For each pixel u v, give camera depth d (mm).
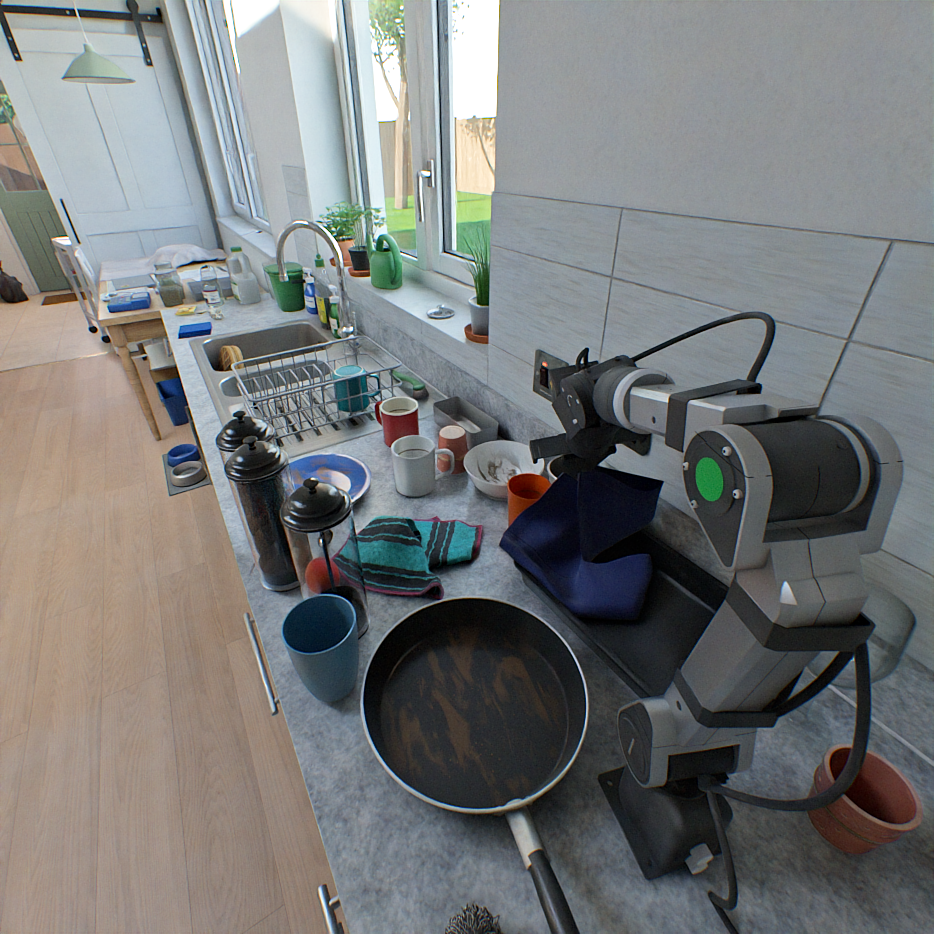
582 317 812
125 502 2467
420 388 1275
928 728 535
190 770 1412
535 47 745
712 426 292
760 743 561
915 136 427
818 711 589
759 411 307
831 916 441
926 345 453
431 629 683
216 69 3067
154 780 1394
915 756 548
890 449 274
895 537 518
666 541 778
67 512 2414
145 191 3779
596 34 653
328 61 1695
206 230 4080
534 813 509
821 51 464
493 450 998
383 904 453
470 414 1174
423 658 656
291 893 1180
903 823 443
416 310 1388
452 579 777
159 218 3888
